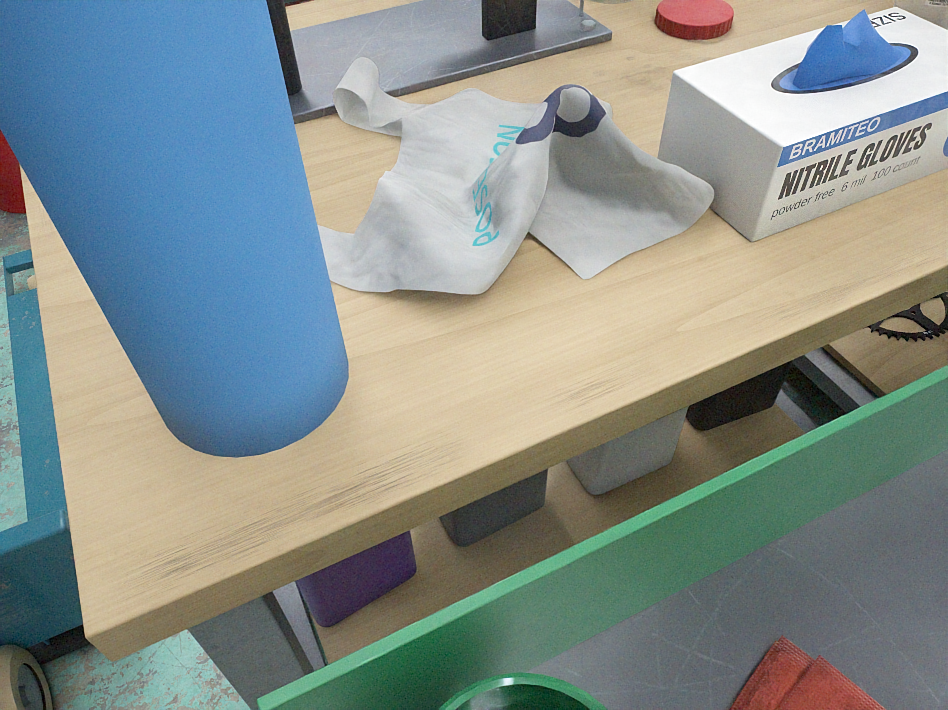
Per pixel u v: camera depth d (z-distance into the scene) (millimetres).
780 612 374
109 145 288
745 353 494
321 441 454
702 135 575
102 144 288
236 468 442
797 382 1634
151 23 264
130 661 1264
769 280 539
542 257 564
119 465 446
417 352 501
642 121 690
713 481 311
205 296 352
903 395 338
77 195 308
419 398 474
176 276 340
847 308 518
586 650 364
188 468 443
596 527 1187
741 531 361
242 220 336
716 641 365
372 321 523
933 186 610
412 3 858
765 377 1242
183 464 445
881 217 584
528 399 471
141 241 323
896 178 599
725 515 334
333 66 760
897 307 554
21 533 1052
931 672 352
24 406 1546
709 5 818
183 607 396
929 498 415
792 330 505
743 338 501
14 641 1173
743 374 513
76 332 524
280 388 417
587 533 1180
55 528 1056
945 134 587
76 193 307
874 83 557
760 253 560
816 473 353
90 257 339
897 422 356
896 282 534
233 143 312
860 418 330
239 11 291
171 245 327
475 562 1152
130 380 492
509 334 510
